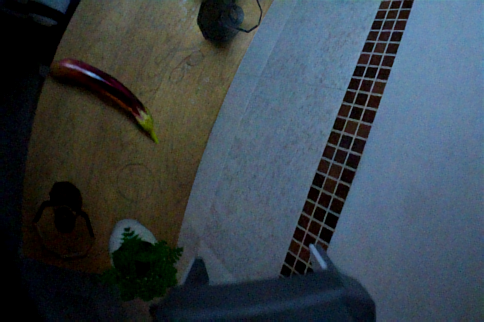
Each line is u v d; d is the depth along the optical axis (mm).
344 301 103
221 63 582
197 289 92
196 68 530
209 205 491
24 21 387
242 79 595
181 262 479
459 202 282
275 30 604
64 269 553
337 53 463
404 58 399
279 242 370
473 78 332
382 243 306
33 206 204
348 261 316
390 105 379
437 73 361
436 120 336
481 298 222
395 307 261
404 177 328
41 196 226
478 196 274
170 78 480
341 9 508
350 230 333
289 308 92
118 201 387
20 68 456
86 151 327
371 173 353
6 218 324
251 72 585
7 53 379
